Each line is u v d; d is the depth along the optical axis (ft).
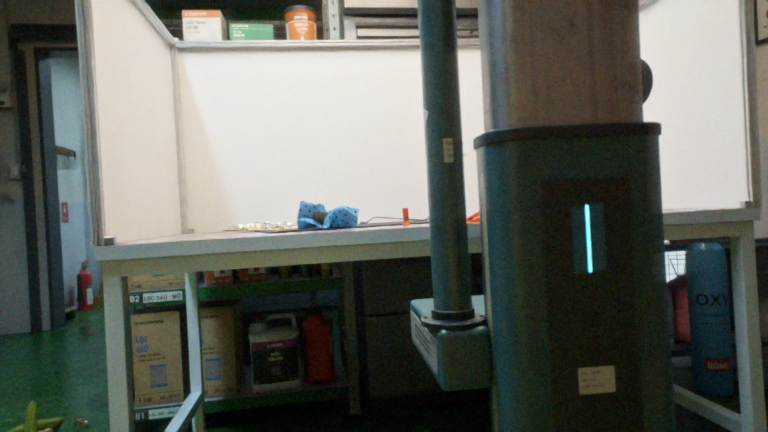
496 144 2.147
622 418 2.154
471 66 6.750
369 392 7.022
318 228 4.668
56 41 14.413
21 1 14.290
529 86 2.173
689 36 5.117
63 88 17.919
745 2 4.413
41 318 14.305
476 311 2.612
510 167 2.123
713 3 4.813
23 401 8.479
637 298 2.169
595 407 2.142
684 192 5.284
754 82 4.426
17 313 14.237
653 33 5.624
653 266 2.176
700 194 5.074
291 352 7.022
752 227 4.454
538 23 2.177
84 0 3.709
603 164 2.155
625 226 2.157
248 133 6.361
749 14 4.419
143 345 6.701
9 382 9.604
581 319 2.137
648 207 2.174
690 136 5.164
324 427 6.681
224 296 6.796
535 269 2.126
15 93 14.253
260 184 6.379
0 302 14.176
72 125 18.434
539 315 2.127
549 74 2.181
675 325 8.700
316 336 7.236
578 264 2.137
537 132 2.121
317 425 6.757
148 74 5.251
